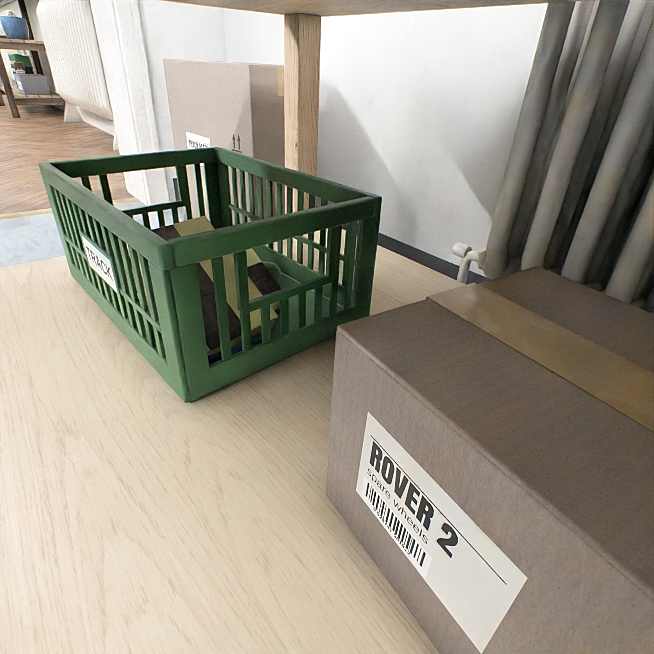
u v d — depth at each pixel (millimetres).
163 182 1381
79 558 291
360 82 955
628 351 248
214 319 477
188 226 522
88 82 2178
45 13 2448
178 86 1086
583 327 269
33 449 369
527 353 241
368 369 239
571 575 156
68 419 400
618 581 141
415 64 833
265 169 604
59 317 551
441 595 233
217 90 985
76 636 253
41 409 410
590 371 229
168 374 418
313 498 339
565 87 567
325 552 302
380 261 753
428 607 249
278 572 289
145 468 357
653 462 177
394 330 256
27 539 301
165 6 1201
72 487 338
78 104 2583
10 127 2655
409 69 847
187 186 688
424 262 959
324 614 268
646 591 134
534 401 206
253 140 965
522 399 207
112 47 1218
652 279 587
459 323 266
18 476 345
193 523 317
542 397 209
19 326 530
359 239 486
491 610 200
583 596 154
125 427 395
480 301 292
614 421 197
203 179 1158
